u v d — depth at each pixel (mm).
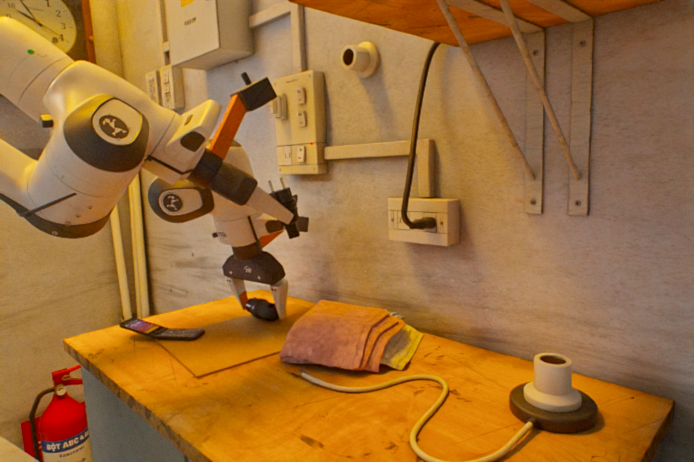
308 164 957
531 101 649
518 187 682
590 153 608
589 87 596
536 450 484
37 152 1469
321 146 942
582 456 471
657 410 550
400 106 812
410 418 553
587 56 593
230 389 644
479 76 537
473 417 550
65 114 525
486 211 722
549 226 657
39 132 1472
